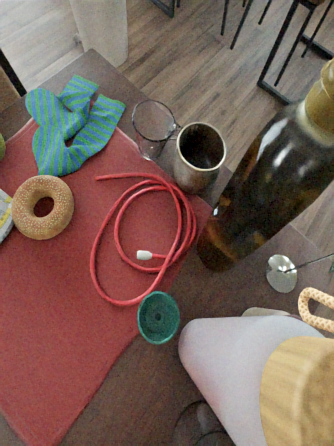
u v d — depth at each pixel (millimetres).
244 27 1782
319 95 154
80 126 441
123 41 1454
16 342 329
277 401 87
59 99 460
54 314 344
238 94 1552
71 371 323
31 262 366
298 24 1842
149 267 378
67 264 370
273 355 104
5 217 375
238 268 390
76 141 438
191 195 427
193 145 424
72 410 308
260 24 1803
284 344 106
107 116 462
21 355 324
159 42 1654
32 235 355
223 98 1529
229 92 1551
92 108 467
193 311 362
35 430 299
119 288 364
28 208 367
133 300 353
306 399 78
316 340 94
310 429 76
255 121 1487
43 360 324
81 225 392
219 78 1586
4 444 293
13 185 406
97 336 339
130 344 339
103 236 389
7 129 442
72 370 323
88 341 336
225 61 1645
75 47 1571
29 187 370
